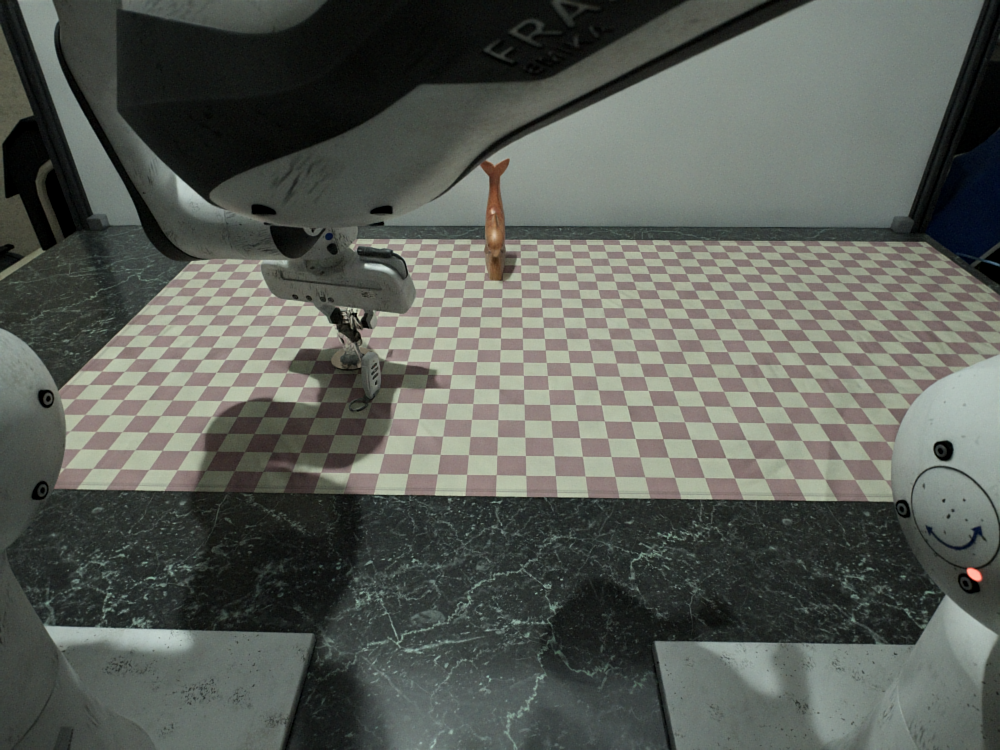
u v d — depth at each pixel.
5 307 1.069
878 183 1.288
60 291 1.118
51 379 0.266
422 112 0.124
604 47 0.101
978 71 1.146
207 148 0.145
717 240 1.287
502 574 0.604
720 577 0.599
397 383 0.870
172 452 0.754
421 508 0.676
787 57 1.168
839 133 1.238
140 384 0.873
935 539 0.212
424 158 0.147
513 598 0.582
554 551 0.627
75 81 0.505
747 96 1.207
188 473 0.723
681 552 0.624
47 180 1.791
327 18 0.108
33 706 0.339
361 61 0.107
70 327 1.010
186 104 0.135
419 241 1.293
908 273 1.150
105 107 0.519
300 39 0.116
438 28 0.096
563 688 0.510
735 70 1.183
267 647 0.530
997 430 0.193
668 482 0.705
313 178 0.150
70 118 1.265
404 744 0.475
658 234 1.316
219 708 0.487
